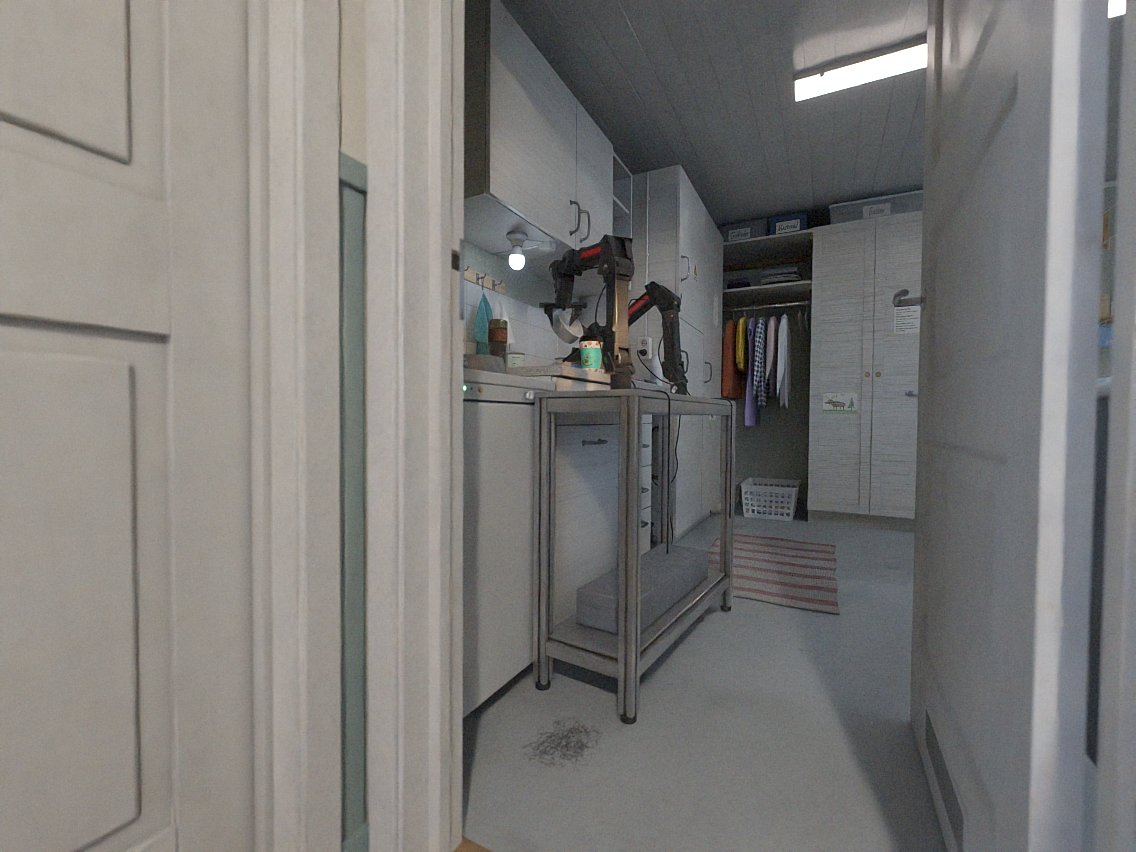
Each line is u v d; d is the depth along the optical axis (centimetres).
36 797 50.9
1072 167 47.9
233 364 66.5
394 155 71.5
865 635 168.5
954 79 90.9
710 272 328.7
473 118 158.2
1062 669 48.9
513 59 166.0
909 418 319.9
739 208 360.2
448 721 79.5
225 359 65.6
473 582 111.5
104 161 55.4
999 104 64.4
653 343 268.3
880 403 326.5
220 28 64.4
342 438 73.3
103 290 54.6
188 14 61.2
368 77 73.4
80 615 53.7
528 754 107.5
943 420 91.7
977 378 71.2
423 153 75.4
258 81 66.0
